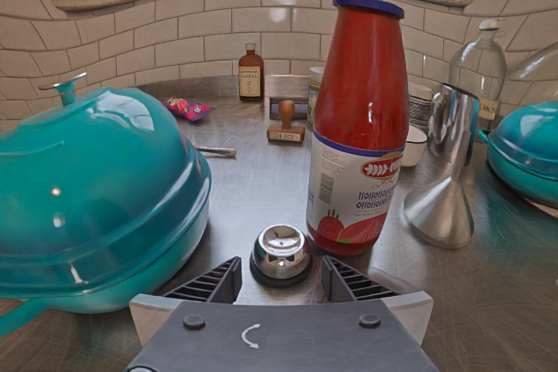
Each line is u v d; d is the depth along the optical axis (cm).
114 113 16.8
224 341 5.8
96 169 14.6
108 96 18.4
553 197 28.0
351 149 18.1
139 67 65.8
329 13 56.2
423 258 24.0
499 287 18.9
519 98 60.2
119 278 15.3
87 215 14.2
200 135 48.2
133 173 16.7
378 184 19.4
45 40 57.6
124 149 16.3
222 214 30.0
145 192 17.6
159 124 20.0
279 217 29.6
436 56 58.3
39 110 71.3
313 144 21.2
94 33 56.9
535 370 13.5
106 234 15.3
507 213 29.0
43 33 56.6
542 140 28.4
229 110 59.9
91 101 16.6
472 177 37.6
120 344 15.8
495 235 25.4
